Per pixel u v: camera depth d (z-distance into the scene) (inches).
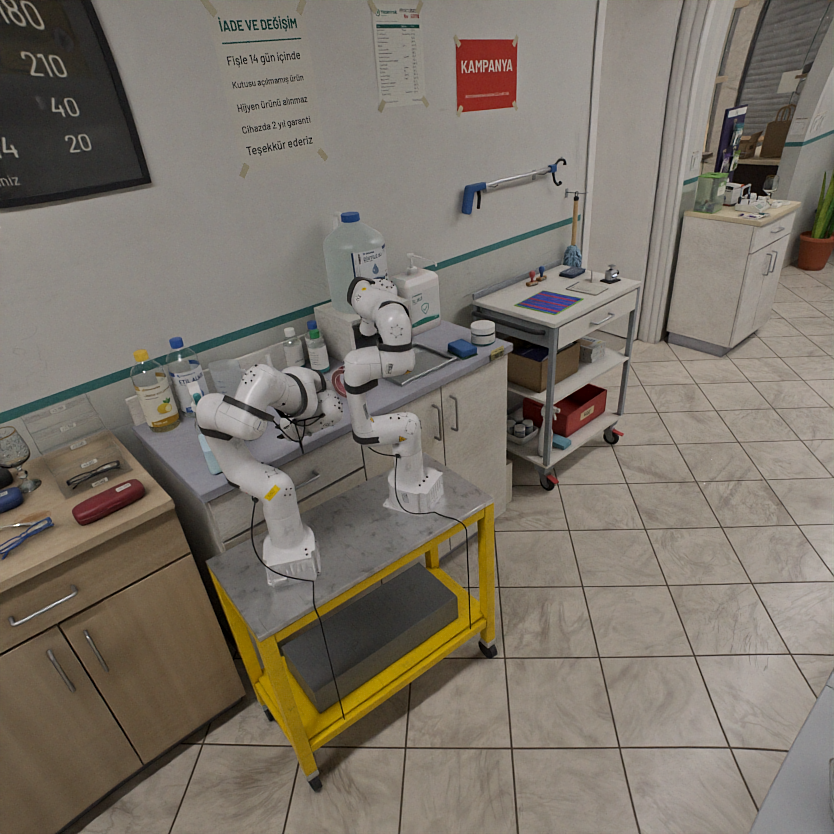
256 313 76.49
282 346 79.23
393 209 85.06
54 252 58.85
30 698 54.22
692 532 97.02
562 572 91.61
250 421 47.34
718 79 138.17
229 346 75.63
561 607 85.91
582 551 95.12
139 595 58.04
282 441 64.72
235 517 61.74
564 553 95.00
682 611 83.71
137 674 61.25
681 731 68.93
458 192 92.20
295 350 77.18
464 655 80.19
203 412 49.14
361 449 70.84
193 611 63.25
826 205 189.33
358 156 78.13
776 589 85.62
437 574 81.32
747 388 135.19
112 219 61.31
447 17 79.28
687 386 137.81
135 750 67.42
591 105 105.34
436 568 82.28
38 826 60.37
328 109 72.87
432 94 82.29
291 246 76.38
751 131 364.20
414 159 84.34
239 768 68.95
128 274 64.40
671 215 140.20
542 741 69.31
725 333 145.10
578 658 78.58
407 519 63.10
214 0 60.39
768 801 30.51
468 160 91.19
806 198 193.75
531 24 89.61
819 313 168.58
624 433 123.02
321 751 70.16
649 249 148.27
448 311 100.36
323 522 63.67
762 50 347.02
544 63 94.40
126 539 54.95
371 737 71.26
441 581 80.19
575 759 67.17
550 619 84.24
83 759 60.61
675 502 103.61
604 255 156.71
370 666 67.25
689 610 83.75
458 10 80.04
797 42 336.68
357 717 65.61
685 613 83.37
